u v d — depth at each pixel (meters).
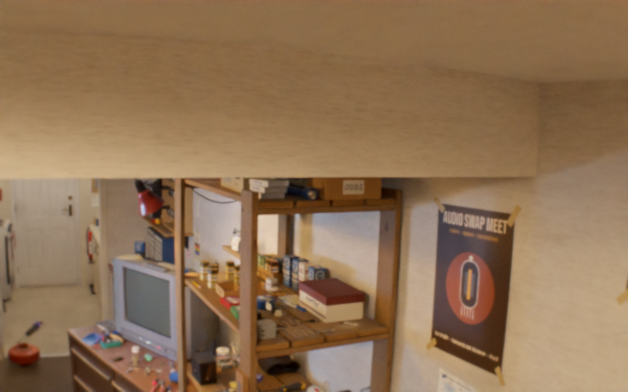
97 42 0.813
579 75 1.054
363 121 1.038
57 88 0.792
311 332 1.681
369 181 1.672
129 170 0.856
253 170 0.950
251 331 1.535
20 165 0.778
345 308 1.809
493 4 0.568
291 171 0.982
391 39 0.824
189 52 0.881
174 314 2.847
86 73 0.810
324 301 1.782
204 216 3.731
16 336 5.005
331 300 1.780
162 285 2.913
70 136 0.809
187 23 0.739
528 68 1.027
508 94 1.202
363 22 0.710
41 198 6.719
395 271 1.737
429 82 1.099
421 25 0.709
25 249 6.674
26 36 0.761
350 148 1.031
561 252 1.198
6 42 0.748
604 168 1.091
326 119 1.003
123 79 0.837
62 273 6.916
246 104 0.933
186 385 2.305
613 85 1.060
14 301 6.094
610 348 1.062
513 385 1.317
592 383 1.097
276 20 0.716
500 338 1.364
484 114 1.173
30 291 6.569
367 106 1.039
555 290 1.211
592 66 0.921
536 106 1.248
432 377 1.611
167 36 0.840
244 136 0.937
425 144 1.108
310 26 0.751
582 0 0.507
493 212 1.396
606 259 1.085
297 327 1.731
